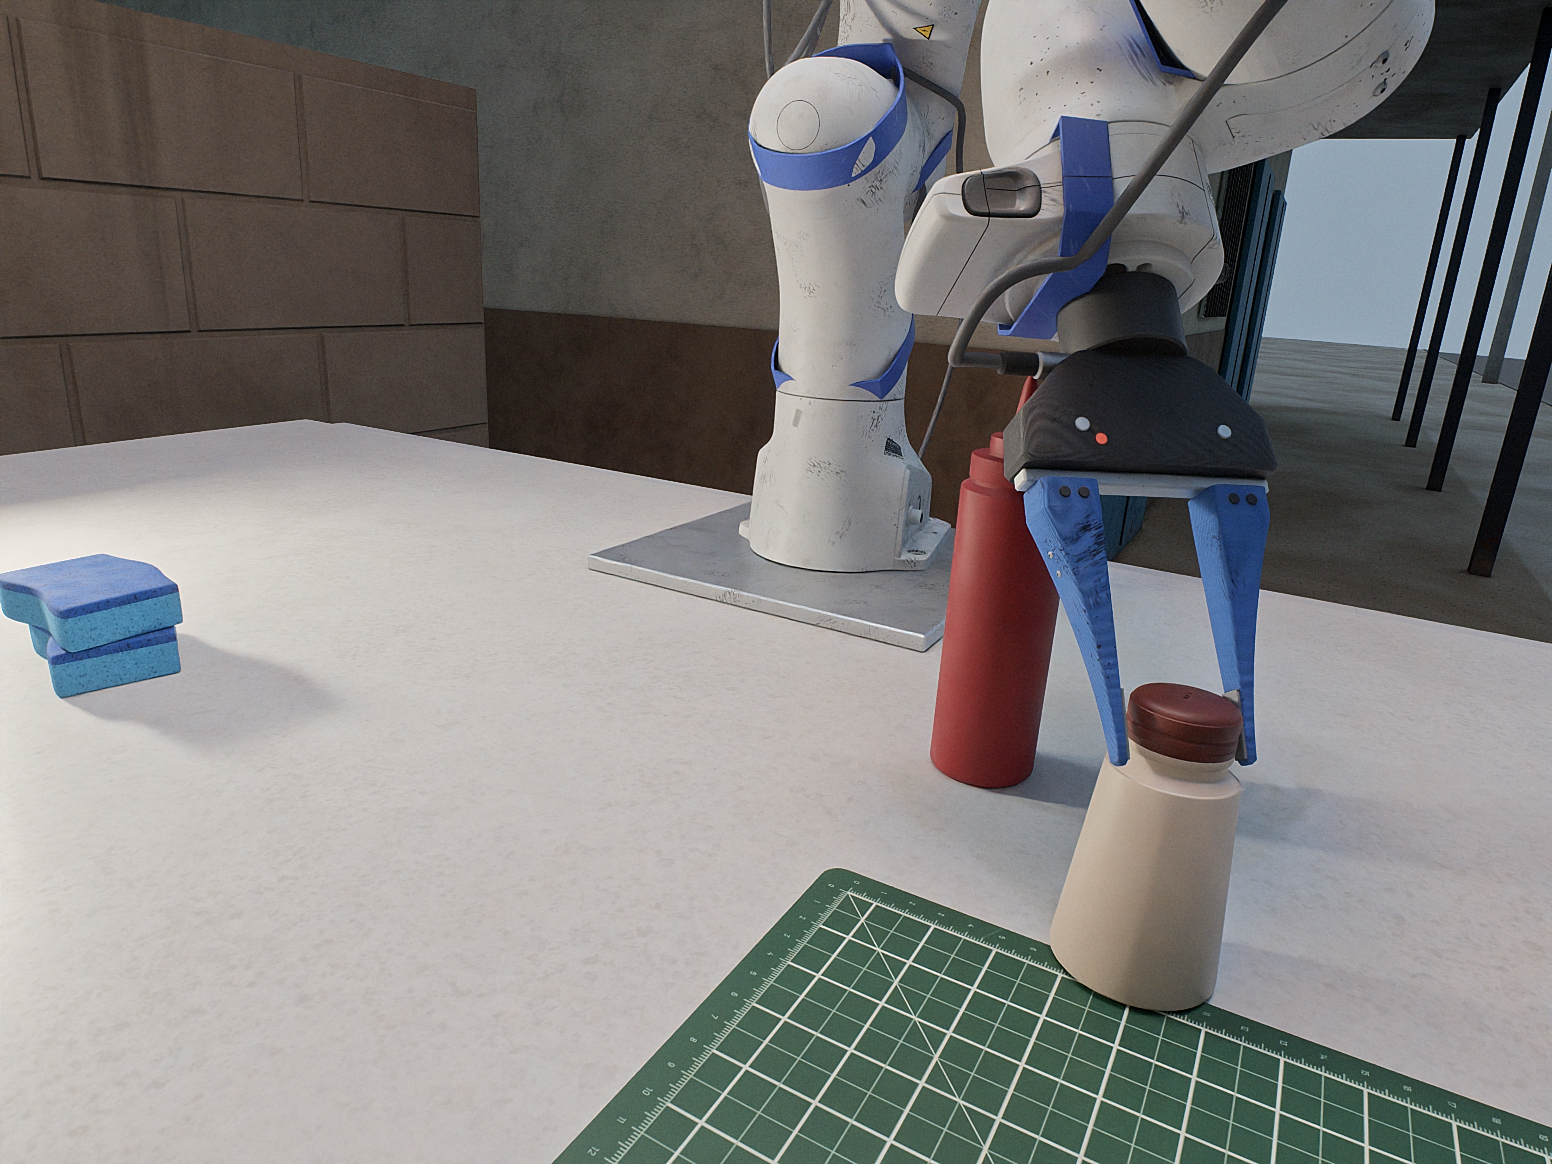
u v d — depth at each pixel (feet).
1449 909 1.305
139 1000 1.028
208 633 2.044
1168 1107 0.952
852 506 2.542
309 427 4.572
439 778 1.520
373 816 1.406
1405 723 1.900
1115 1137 0.915
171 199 5.057
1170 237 1.176
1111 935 1.085
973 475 1.478
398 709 1.746
